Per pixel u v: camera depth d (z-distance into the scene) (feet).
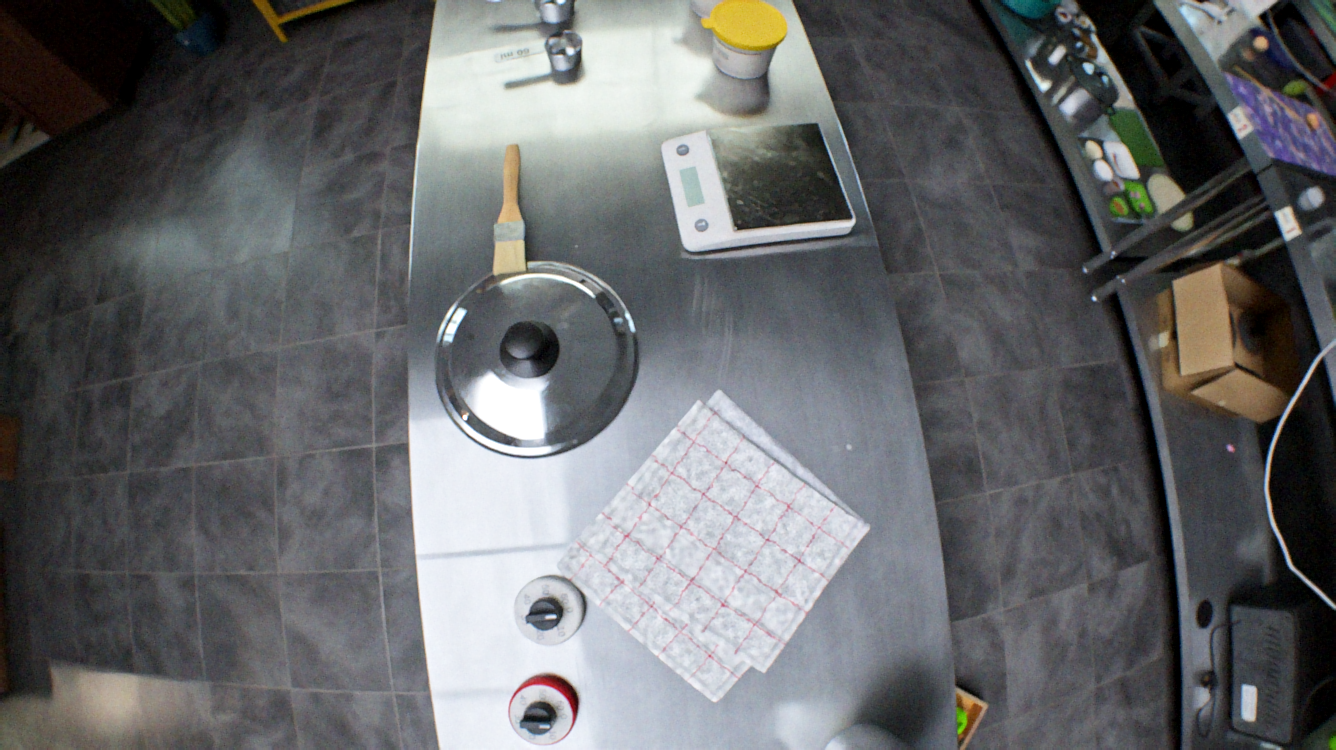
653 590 1.748
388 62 5.500
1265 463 4.455
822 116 2.205
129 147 5.408
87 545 4.276
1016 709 4.010
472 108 2.215
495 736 1.681
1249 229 3.589
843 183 2.127
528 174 2.131
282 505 4.414
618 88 2.231
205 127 5.398
